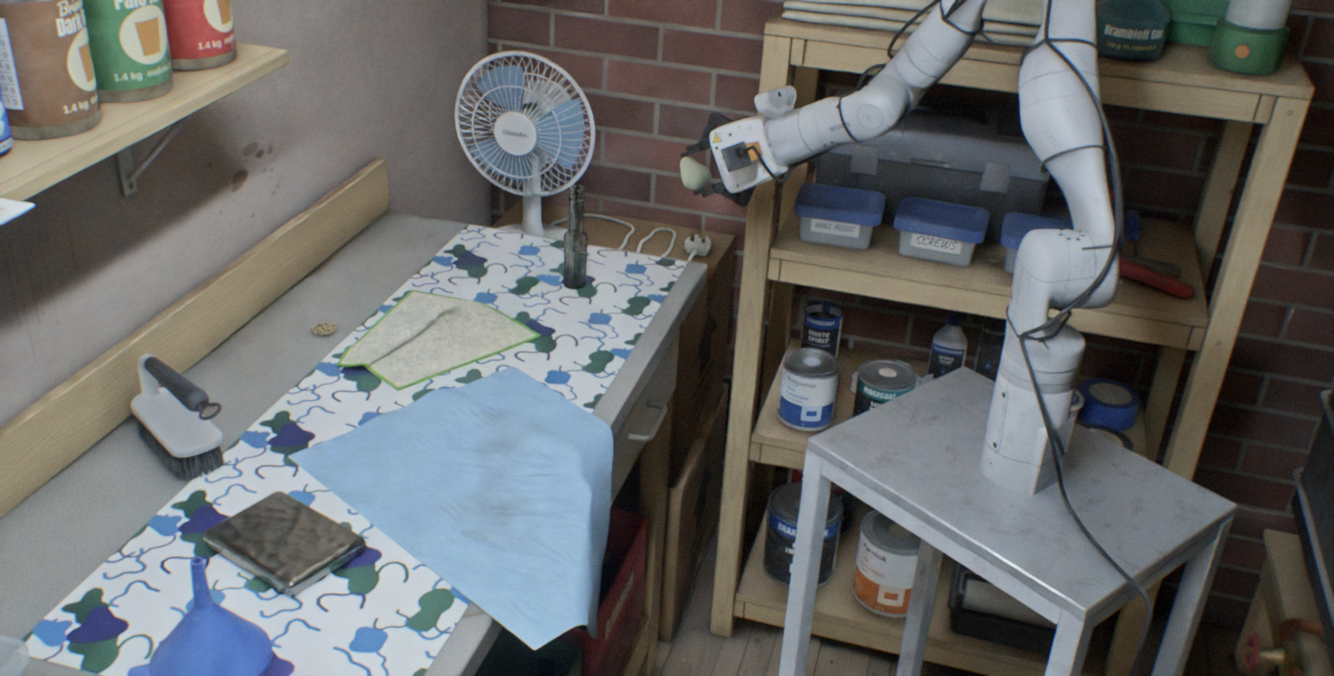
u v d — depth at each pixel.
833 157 2.270
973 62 1.967
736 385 2.347
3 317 1.425
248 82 1.500
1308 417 2.494
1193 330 2.066
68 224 1.499
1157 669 1.738
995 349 2.515
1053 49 1.501
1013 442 1.580
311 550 1.397
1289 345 2.440
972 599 2.529
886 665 2.589
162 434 1.534
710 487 2.770
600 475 1.639
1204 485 2.619
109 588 1.359
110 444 1.591
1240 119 1.900
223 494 1.511
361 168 2.172
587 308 1.968
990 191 2.227
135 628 1.308
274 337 1.843
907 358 2.671
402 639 1.312
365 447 1.607
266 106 1.858
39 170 1.205
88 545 1.421
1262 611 2.549
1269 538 2.526
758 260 2.218
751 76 2.485
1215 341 2.062
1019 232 2.130
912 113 2.302
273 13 1.834
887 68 1.795
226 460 1.571
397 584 1.386
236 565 1.401
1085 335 2.541
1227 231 2.374
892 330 2.651
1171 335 2.080
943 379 1.840
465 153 2.592
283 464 1.569
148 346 1.654
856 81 2.433
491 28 2.590
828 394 2.378
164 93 1.404
